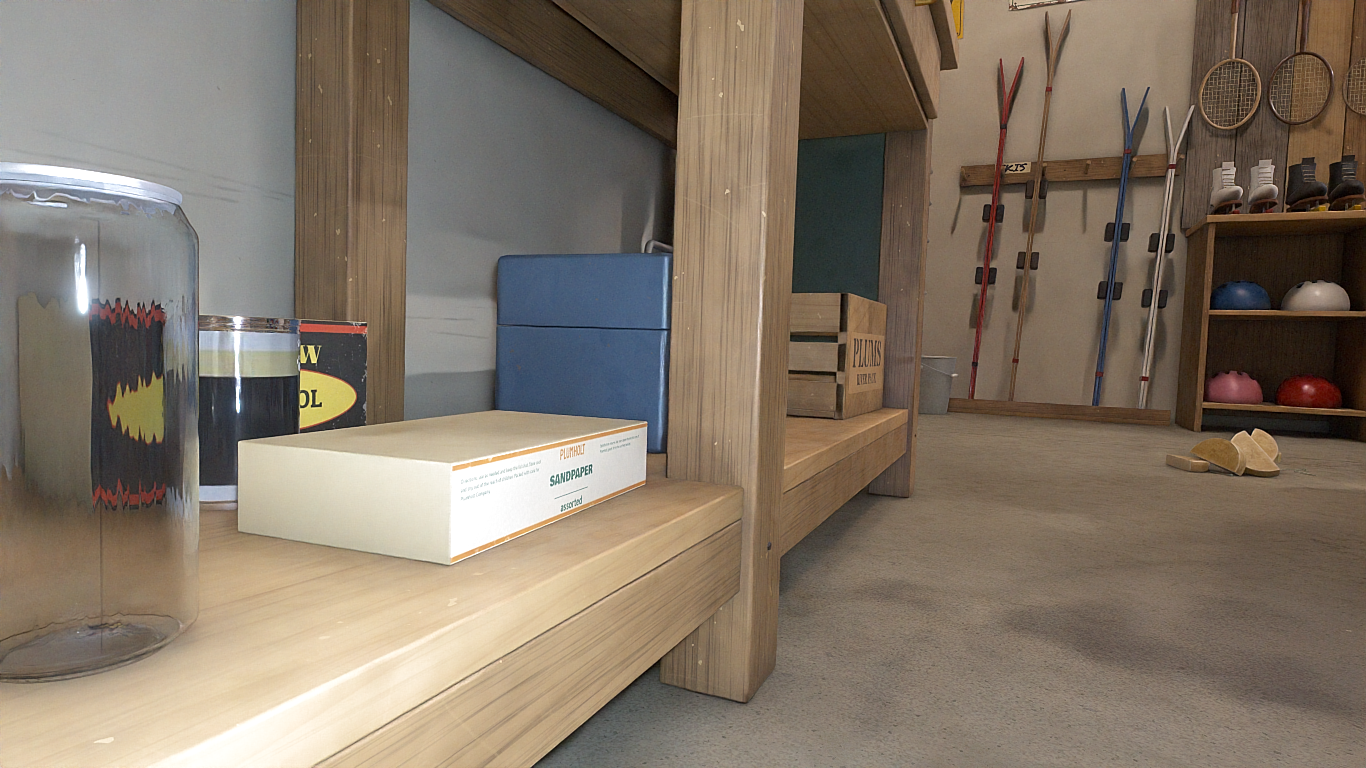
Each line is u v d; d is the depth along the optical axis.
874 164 1.660
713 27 0.586
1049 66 3.539
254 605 0.300
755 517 0.589
